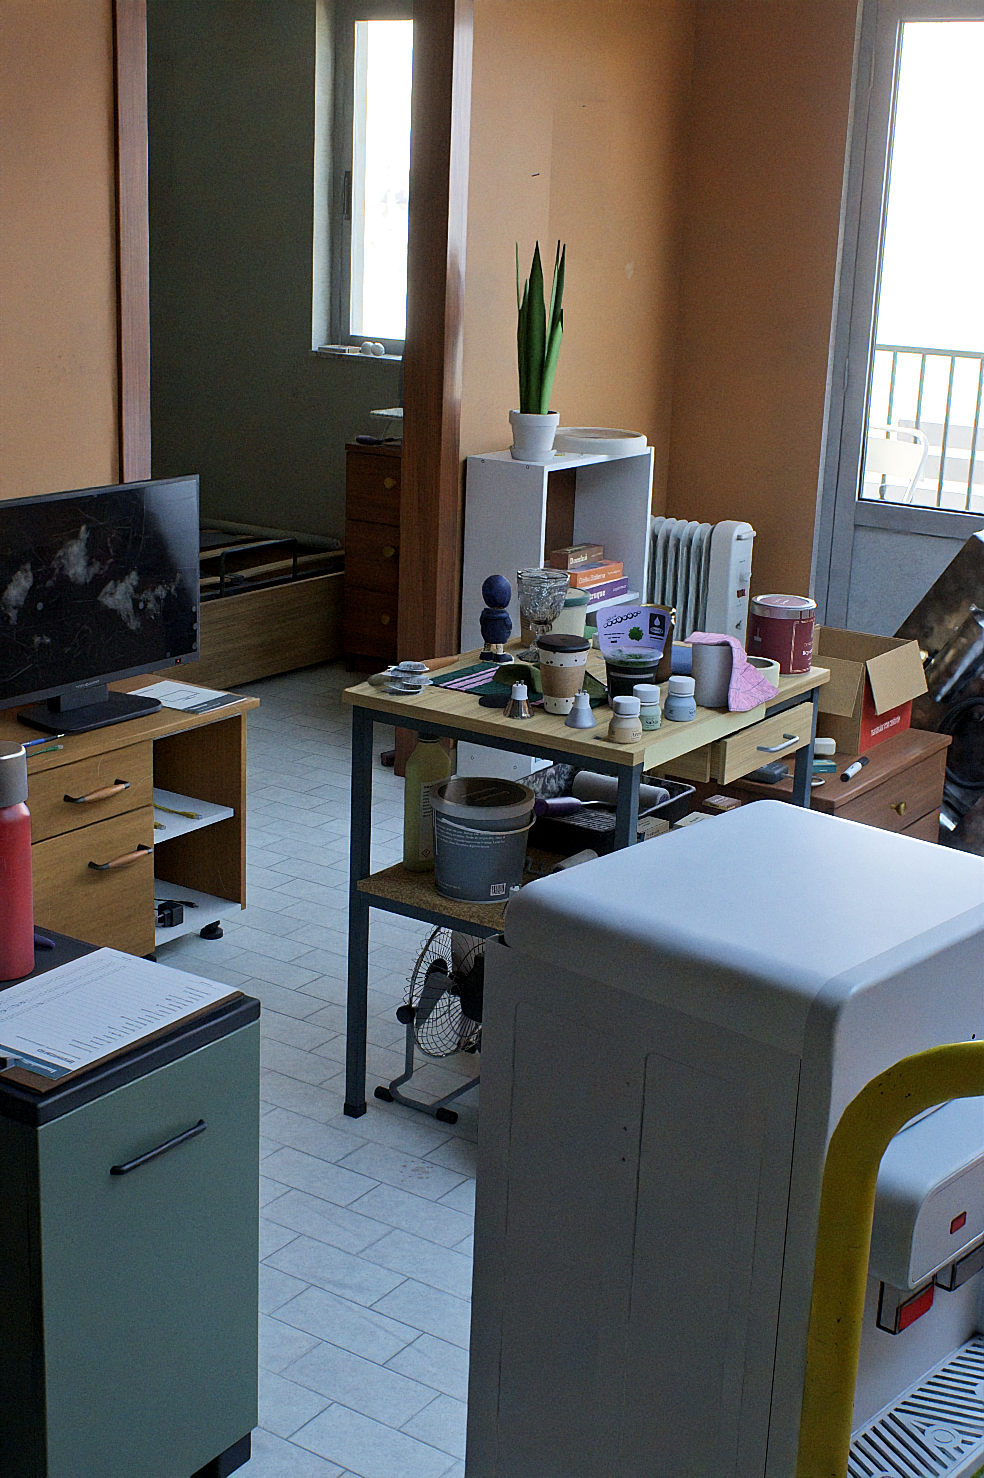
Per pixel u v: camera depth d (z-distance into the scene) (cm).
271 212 661.2
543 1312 150.5
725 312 575.2
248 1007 224.7
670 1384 142.9
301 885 439.5
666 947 136.6
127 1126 210.6
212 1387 232.2
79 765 356.0
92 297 386.8
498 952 146.5
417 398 494.1
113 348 394.0
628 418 571.0
